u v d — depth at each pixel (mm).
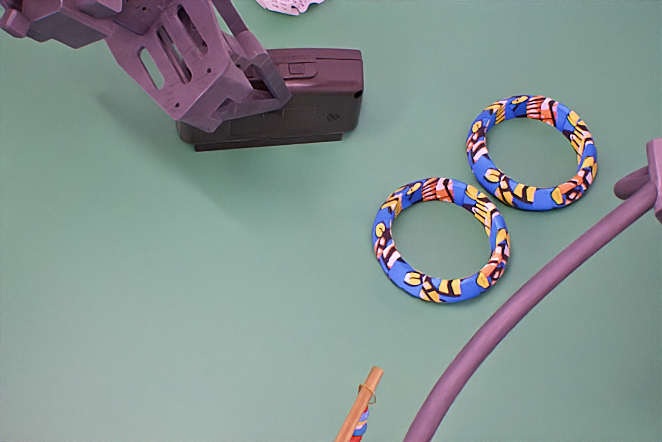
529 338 694
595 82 789
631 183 264
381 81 776
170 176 729
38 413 649
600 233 242
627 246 729
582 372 686
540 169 752
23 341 669
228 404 660
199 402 659
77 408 652
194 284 695
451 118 766
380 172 742
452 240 722
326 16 799
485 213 718
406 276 688
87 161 730
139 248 703
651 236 734
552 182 748
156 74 766
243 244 710
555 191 720
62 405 653
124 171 728
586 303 708
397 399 669
